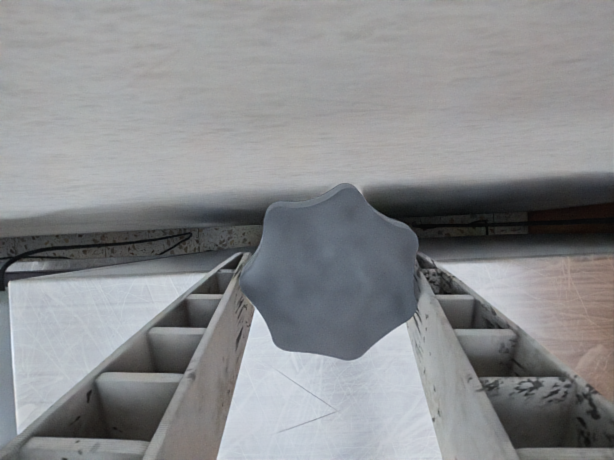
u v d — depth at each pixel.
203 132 0.154
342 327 0.106
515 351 0.087
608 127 0.175
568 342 0.292
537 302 0.293
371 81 0.110
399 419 0.297
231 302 0.105
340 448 0.299
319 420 0.299
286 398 0.300
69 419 0.070
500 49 0.093
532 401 0.072
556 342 0.292
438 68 0.103
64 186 0.272
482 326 0.098
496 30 0.084
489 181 0.366
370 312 0.105
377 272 0.103
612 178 0.388
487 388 0.072
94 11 0.070
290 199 0.452
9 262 0.546
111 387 0.076
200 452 0.079
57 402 0.069
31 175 0.225
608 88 0.124
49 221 0.622
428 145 0.198
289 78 0.105
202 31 0.079
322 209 0.102
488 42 0.090
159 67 0.095
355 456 0.298
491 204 0.747
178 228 1.248
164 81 0.103
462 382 0.075
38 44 0.080
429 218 1.264
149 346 0.091
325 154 0.208
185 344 0.091
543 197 0.619
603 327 0.291
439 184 0.372
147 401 0.077
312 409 0.300
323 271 0.102
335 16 0.076
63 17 0.071
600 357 0.291
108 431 0.080
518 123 0.162
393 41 0.087
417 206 0.701
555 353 0.292
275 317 0.108
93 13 0.071
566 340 0.292
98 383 0.076
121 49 0.085
